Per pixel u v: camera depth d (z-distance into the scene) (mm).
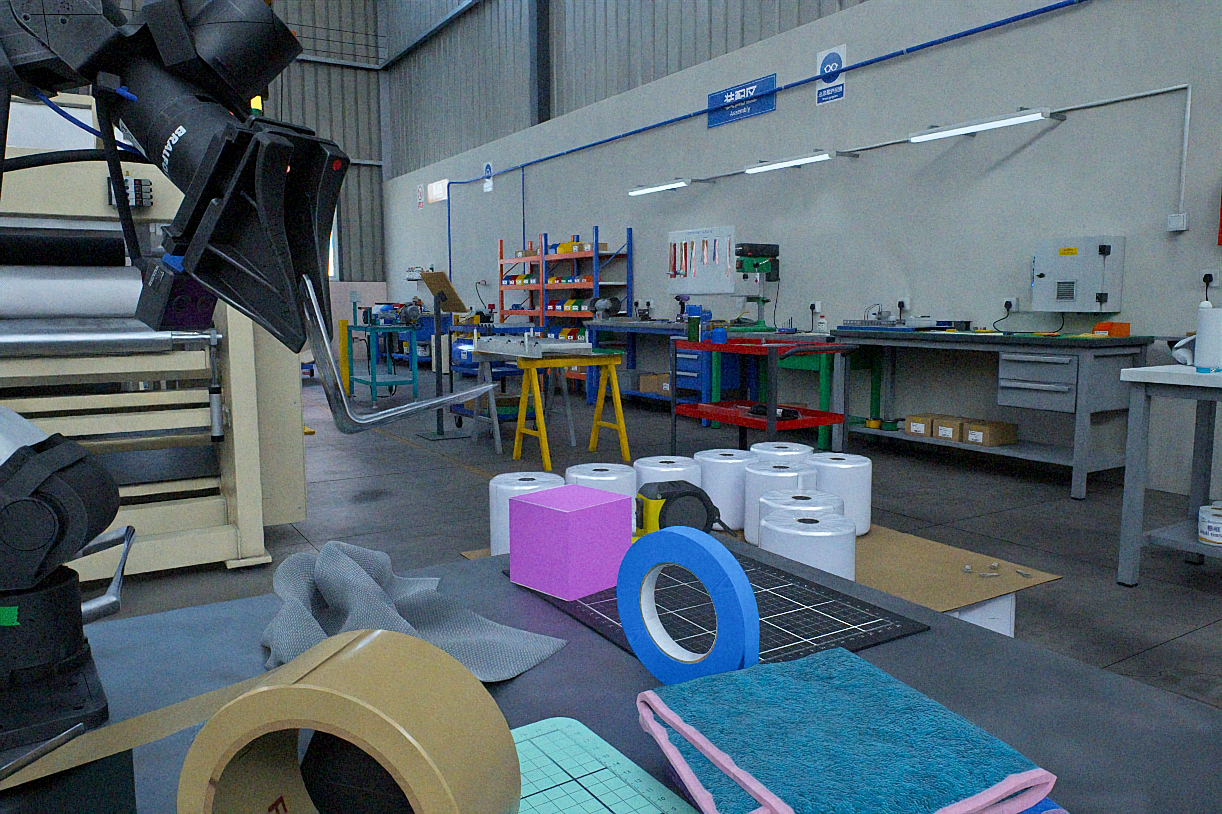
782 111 7081
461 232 12884
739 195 7592
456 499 4624
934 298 5959
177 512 3490
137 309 559
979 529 3993
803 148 6909
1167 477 4759
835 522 1821
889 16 6126
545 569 735
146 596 3114
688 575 786
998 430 5187
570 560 714
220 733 278
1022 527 4027
